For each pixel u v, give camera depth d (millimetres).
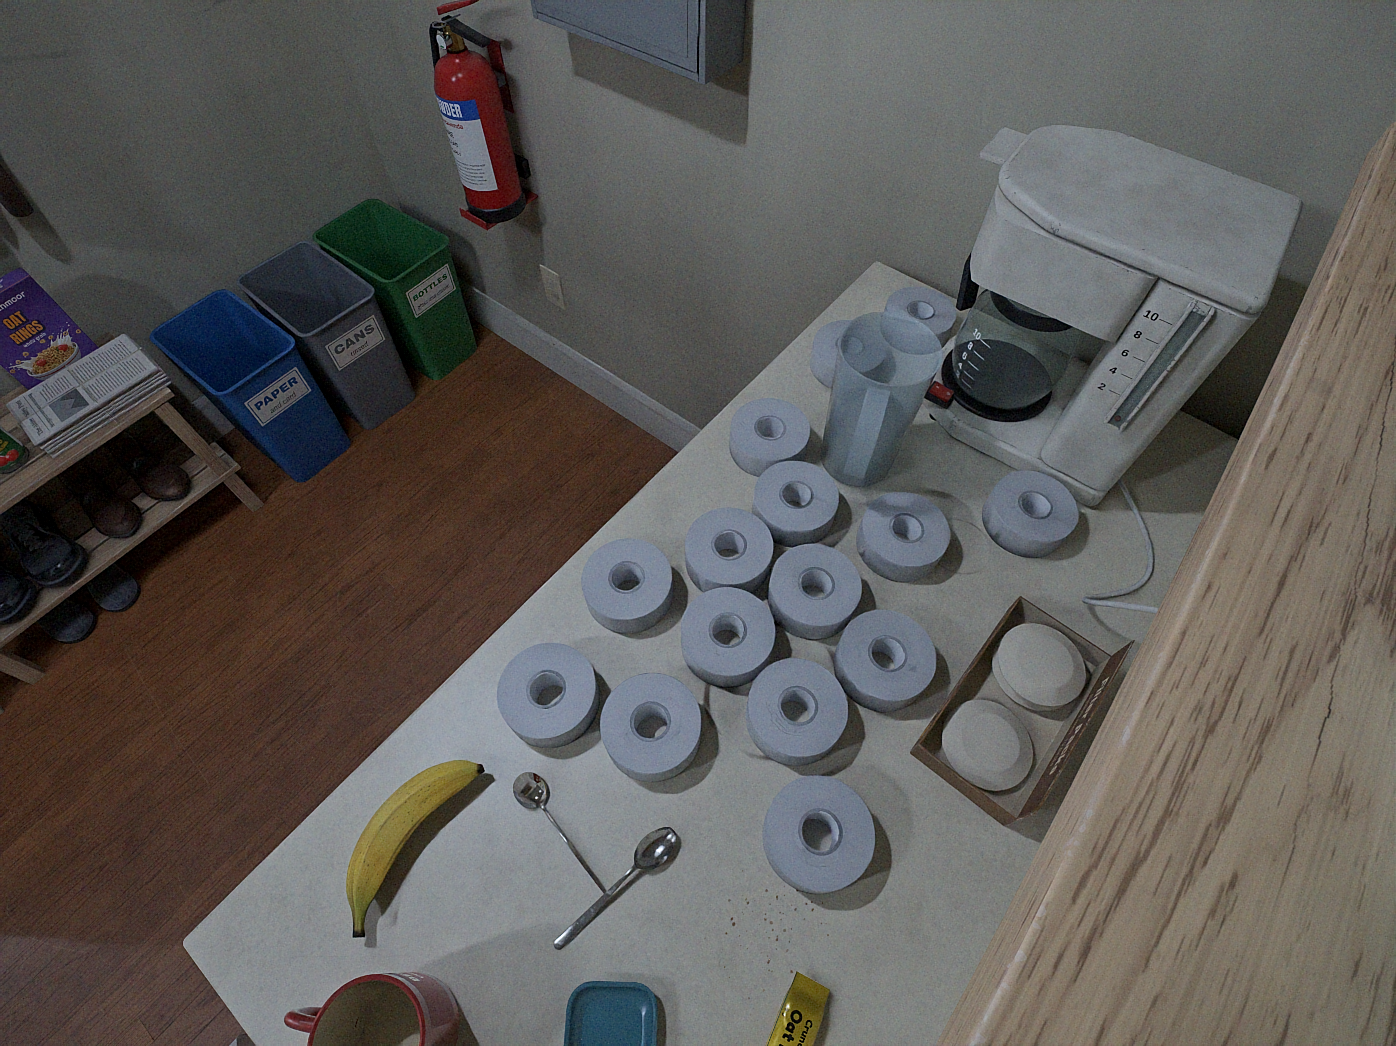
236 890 621
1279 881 143
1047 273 656
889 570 768
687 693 678
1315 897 142
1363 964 135
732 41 995
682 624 716
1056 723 696
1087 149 676
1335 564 183
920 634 709
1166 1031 130
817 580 767
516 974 588
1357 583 180
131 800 1506
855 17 893
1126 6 706
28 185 1390
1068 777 671
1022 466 844
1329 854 146
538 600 772
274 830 1477
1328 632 173
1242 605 177
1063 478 820
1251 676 167
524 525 1877
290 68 1666
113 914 1387
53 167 1408
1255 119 700
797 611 723
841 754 684
